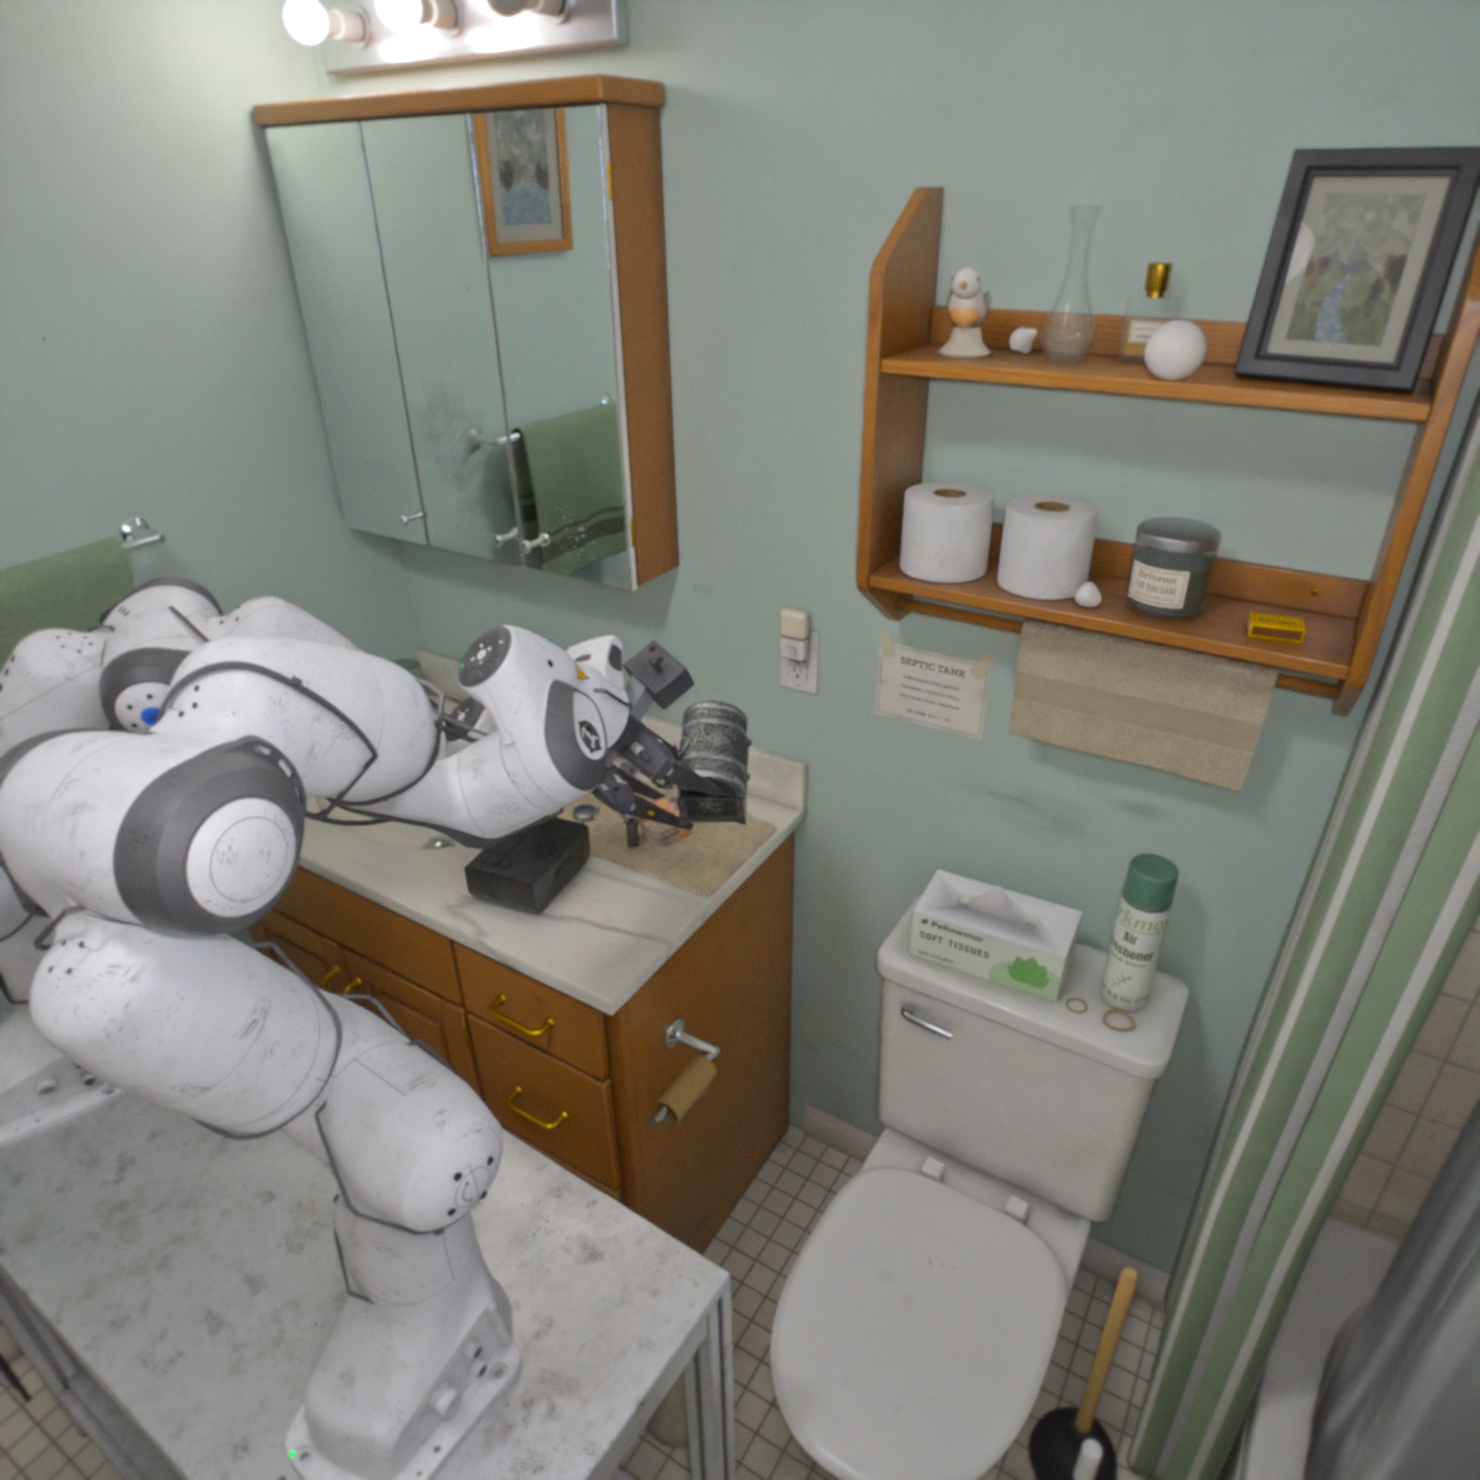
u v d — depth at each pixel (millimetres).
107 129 1388
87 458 1476
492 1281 947
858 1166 2055
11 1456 1578
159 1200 1093
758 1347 1732
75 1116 1192
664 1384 951
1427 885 845
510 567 1881
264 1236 1055
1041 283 1186
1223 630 1122
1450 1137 1361
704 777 1195
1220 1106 1550
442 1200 715
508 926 1458
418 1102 737
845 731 1627
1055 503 1222
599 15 1298
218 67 1494
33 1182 1113
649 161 1349
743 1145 1925
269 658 629
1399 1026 910
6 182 1303
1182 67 1026
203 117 1494
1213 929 1428
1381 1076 942
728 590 1631
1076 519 1161
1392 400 920
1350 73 958
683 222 1397
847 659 1565
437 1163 712
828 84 1217
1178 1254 1610
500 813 925
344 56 1542
